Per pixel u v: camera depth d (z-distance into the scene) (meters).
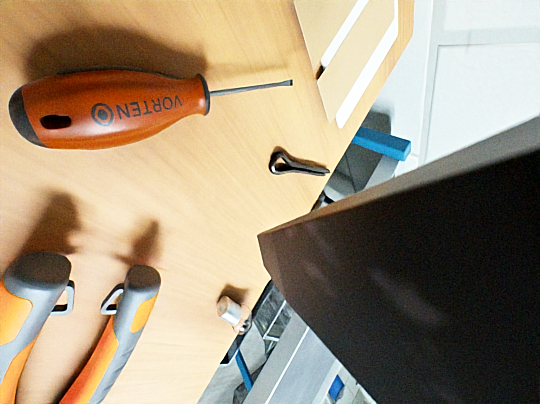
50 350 0.114
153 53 0.101
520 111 0.258
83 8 0.082
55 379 0.120
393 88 0.368
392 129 0.436
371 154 0.552
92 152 0.098
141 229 0.125
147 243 0.130
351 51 0.190
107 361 0.110
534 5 0.196
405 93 0.357
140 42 0.097
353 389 3.828
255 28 0.130
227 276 0.188
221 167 0.147
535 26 0.204
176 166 0.126
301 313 0.051
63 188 0.096
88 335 0.124
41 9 0.076
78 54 0.085
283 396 0.432
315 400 0.638
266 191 0.185
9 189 0.085
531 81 0.232
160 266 0.141
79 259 0.109
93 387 0.111
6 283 0.075
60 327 0.113
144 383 0.165
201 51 0.115
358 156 0.607
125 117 0.082
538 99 0.238
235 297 0.205
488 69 0.253
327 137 0.220
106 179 0.105
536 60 0.219
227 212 0.164
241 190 0.166
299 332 0.341
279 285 0.059
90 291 0.117
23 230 0.091
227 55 0.124
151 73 0.089
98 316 0.125
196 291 0.169
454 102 0.308
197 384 0.211
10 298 0.075
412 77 0.329
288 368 0.397
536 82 0.230
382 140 0.379
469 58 0.259
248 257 0.198
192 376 0.201
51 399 0.122
